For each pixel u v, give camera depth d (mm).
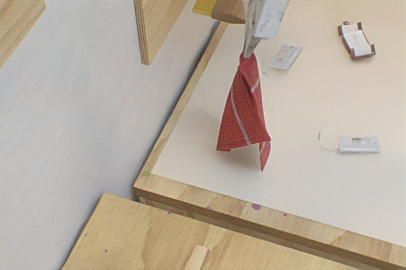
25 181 1129
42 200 1202
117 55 1341
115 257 1316
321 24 1845
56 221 1274
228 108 1425
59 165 1228
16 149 1078
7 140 1047
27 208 1159
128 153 1525
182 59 1704
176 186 1547
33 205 1176
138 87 1482
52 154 1193
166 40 1568
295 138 1616
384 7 1877
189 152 1601
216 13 1433
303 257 1304
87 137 1307
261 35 1233
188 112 1674
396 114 1651
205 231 1345
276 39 1815
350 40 1778
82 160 1312
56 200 1252
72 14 1135
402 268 1418
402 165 1561
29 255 1208
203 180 1553
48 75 1112
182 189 1541
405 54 1769
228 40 1818
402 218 1478
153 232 1347
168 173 1567
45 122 1142
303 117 1654
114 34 1304
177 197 1529
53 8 1075
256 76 1345
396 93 1691
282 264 1297
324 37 1815
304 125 1639
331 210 1495
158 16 1434
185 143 1617
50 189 1219
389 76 1725
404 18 1849
